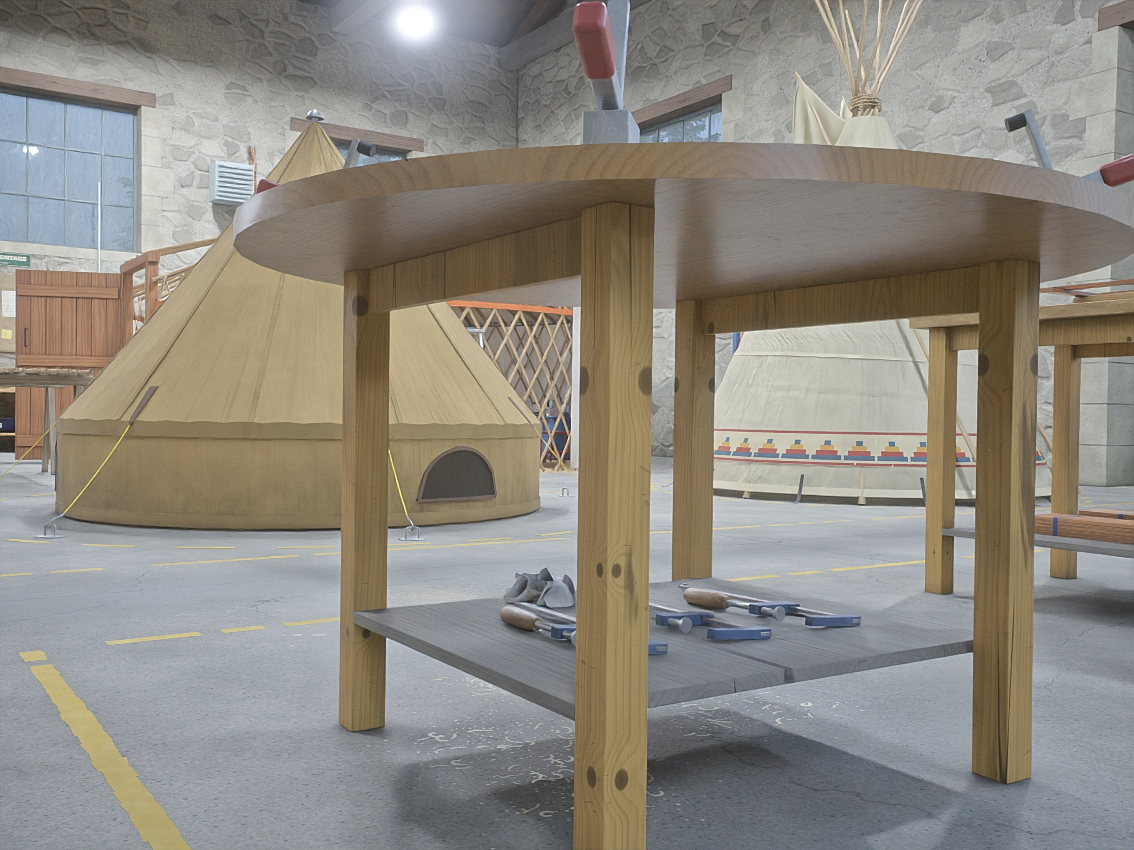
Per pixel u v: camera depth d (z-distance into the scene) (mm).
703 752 1703
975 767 1626
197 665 2238
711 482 2207
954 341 3239
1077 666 2344
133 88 13177
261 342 4941
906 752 1723
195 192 13595
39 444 10132
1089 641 2610
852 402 6707
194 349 4985
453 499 5007
